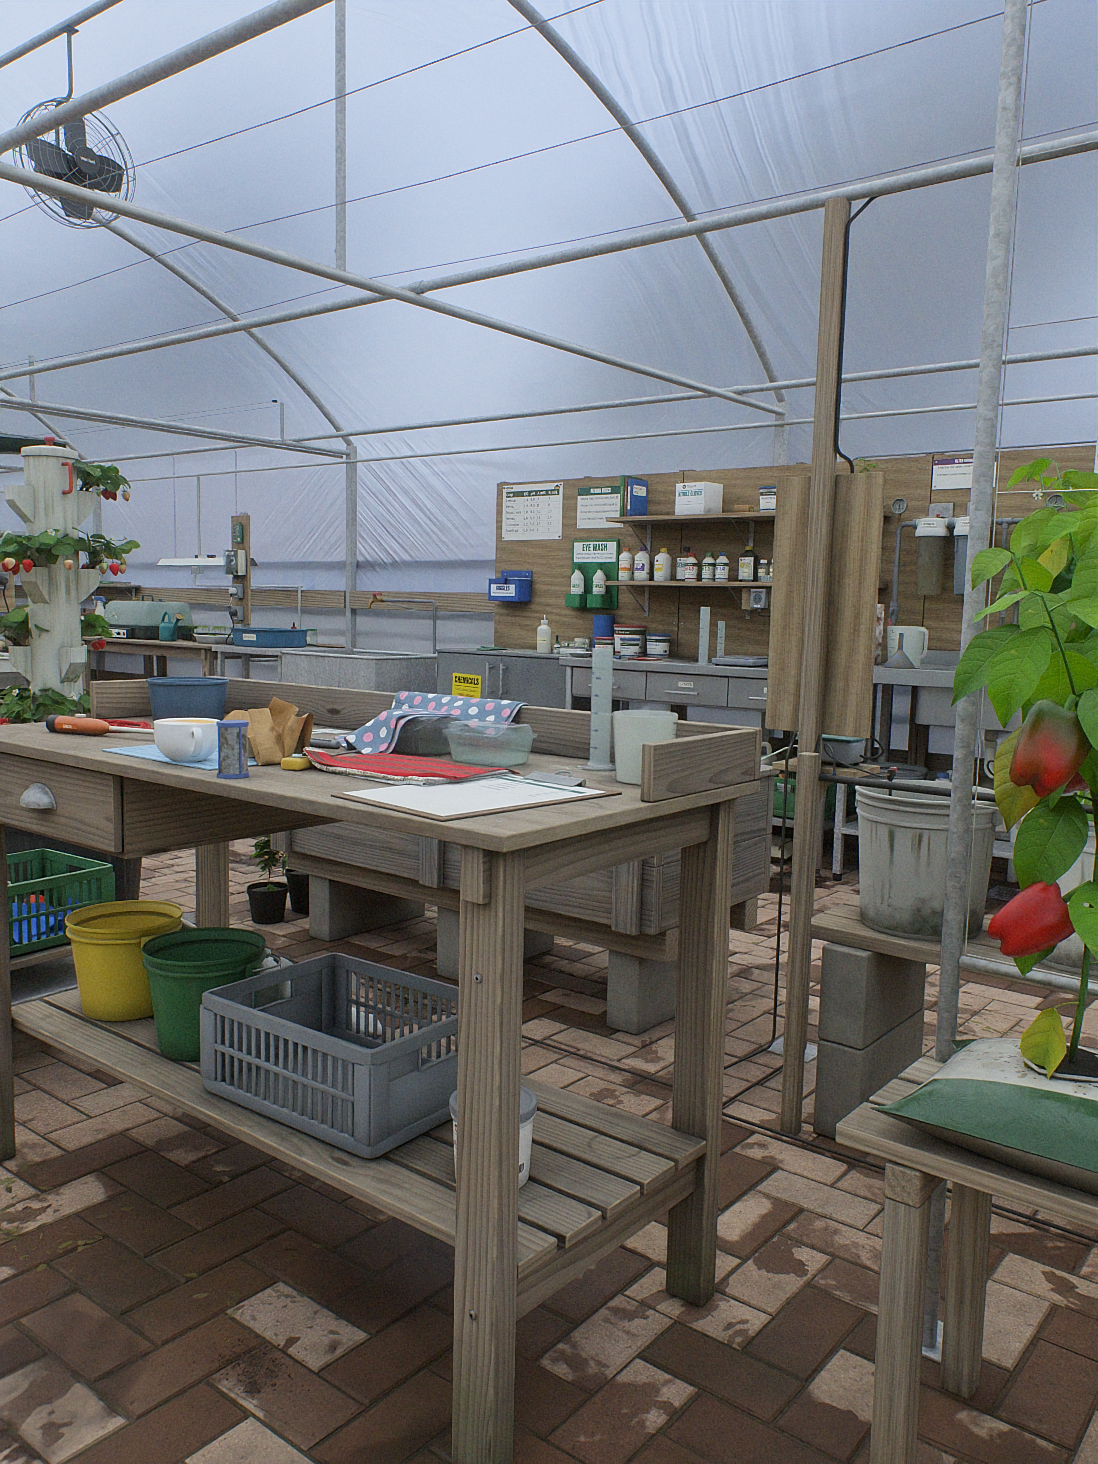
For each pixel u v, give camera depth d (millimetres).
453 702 2100
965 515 4667
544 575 6204
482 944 1359
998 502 4694
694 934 1764
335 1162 1679
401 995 2021
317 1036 1719
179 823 1927
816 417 2684
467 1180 1406
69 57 4030
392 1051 1688
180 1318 1760
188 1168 2220
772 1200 2148
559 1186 1625
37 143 3968
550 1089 1947
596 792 1567
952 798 1635
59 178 4091
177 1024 2015
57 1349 1683
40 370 4899
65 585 3778
